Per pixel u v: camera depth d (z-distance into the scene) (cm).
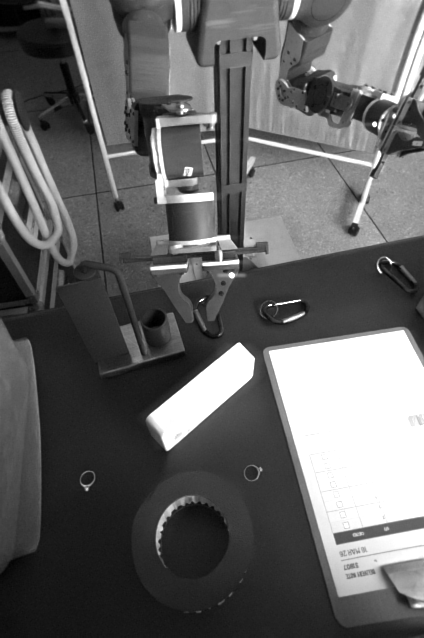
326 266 71.6
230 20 67.2
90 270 47.3
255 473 51.1
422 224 202.8
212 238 46.8
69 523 48.3
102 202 219.0
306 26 75.3
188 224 45.2
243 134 87.0
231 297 68.0
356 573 44.4
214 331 63.9
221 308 66.6
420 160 234.6
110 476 51.4
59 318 66.2
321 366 59.4
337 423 54.3
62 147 251.3
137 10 63.2
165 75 64.2
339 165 233.7
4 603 44.2
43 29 233.3
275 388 57.6
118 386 58.7
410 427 53.8
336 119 174.9
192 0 65.2
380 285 68.7
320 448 52.4
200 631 42.2
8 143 103.8
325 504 48.5
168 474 51.3
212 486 45.7
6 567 46.0
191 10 66.0
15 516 47.8
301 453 52.1
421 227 201.5
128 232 204.6
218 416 55.6
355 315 65.2
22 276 113.5
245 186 97.4
